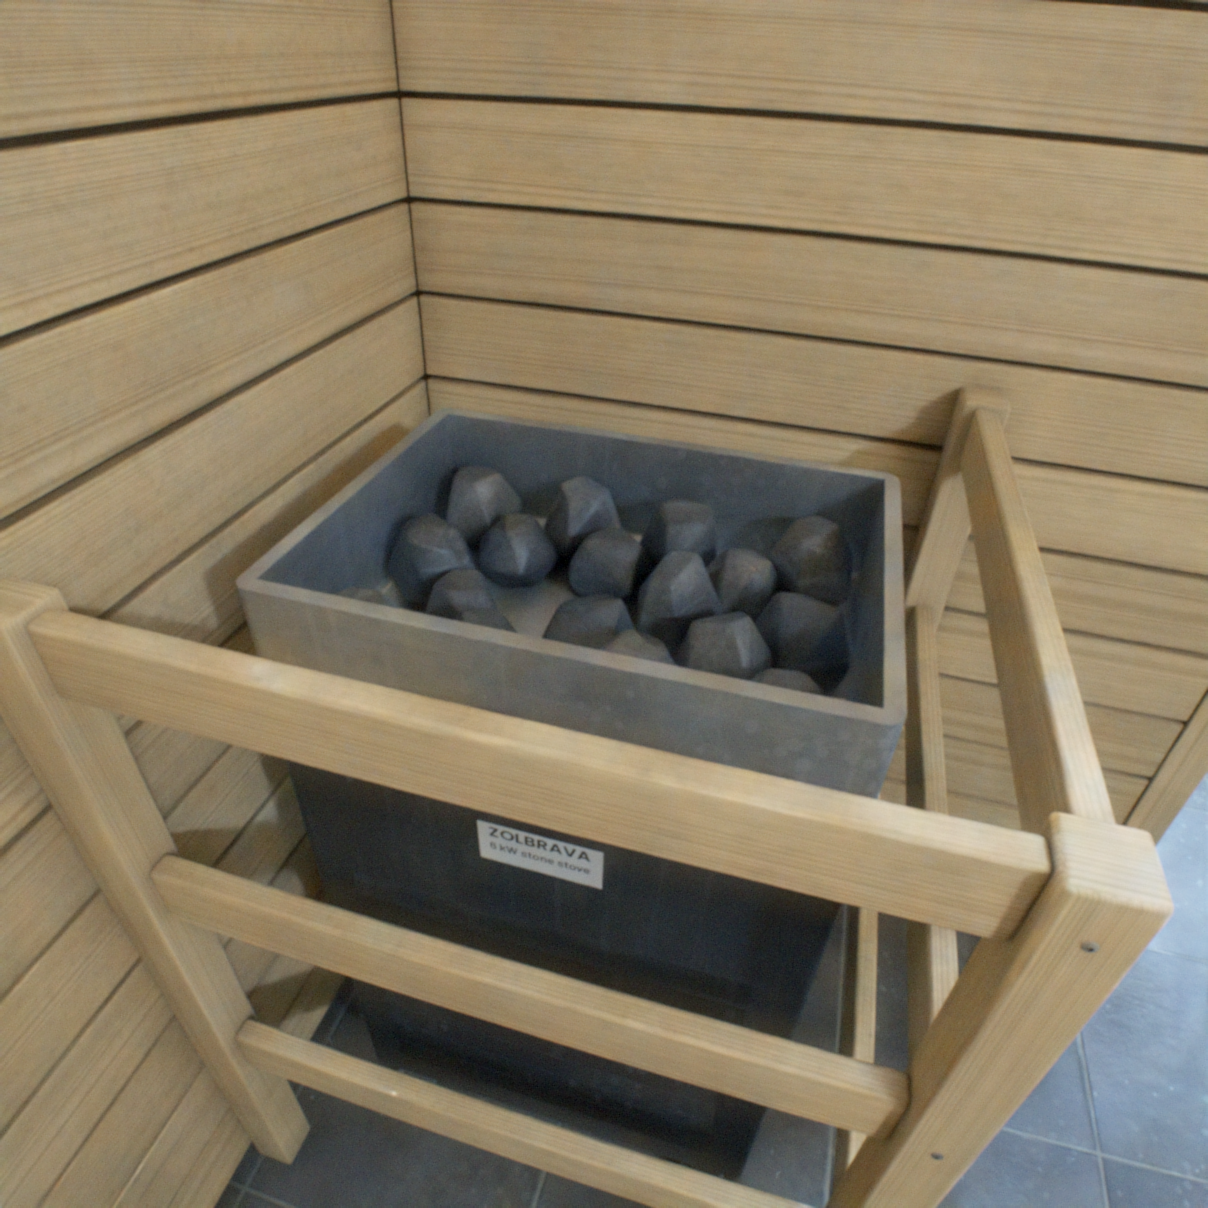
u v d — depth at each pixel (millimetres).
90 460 499
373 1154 861
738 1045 472
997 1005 357
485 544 649
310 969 907
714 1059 476
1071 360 716
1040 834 342
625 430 881
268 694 395
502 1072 761
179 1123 713
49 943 541
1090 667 883
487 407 912
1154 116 601
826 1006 1013
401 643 471
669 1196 621
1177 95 590
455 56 716
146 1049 652
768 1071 467
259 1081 752
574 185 752
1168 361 693
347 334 749
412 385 898
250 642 693
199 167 536
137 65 472
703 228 742
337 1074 674
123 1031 621
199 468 594
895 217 692
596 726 464
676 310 792
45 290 446
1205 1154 875
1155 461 743
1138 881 307
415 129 762
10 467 447
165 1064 680
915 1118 436
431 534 607
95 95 450
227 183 564
